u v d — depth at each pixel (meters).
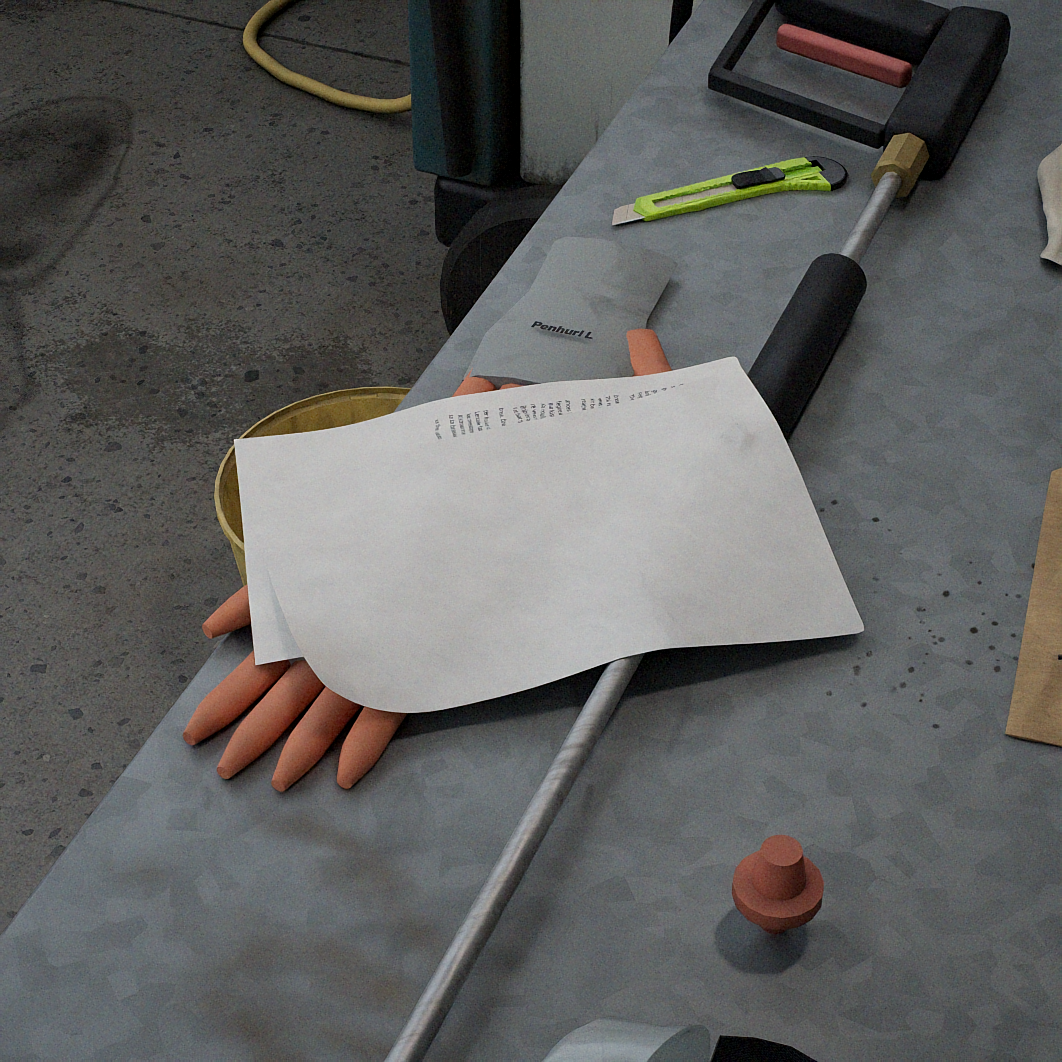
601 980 1.088
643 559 1.271
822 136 1.645
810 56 1.703
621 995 1.082
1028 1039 1.063
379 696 1.201
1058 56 1.730
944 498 1.349
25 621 2.539
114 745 2.400
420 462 1.351
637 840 1.153
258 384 2.856
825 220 1.566
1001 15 1.692
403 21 3.532
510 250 2.628
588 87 2.579
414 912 1.119
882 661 1.248
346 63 3.438
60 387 2.852
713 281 1.512
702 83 1.700
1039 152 1.630
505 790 1.178
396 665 1.220
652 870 1.139
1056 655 1.249
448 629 1.238
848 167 1.615
